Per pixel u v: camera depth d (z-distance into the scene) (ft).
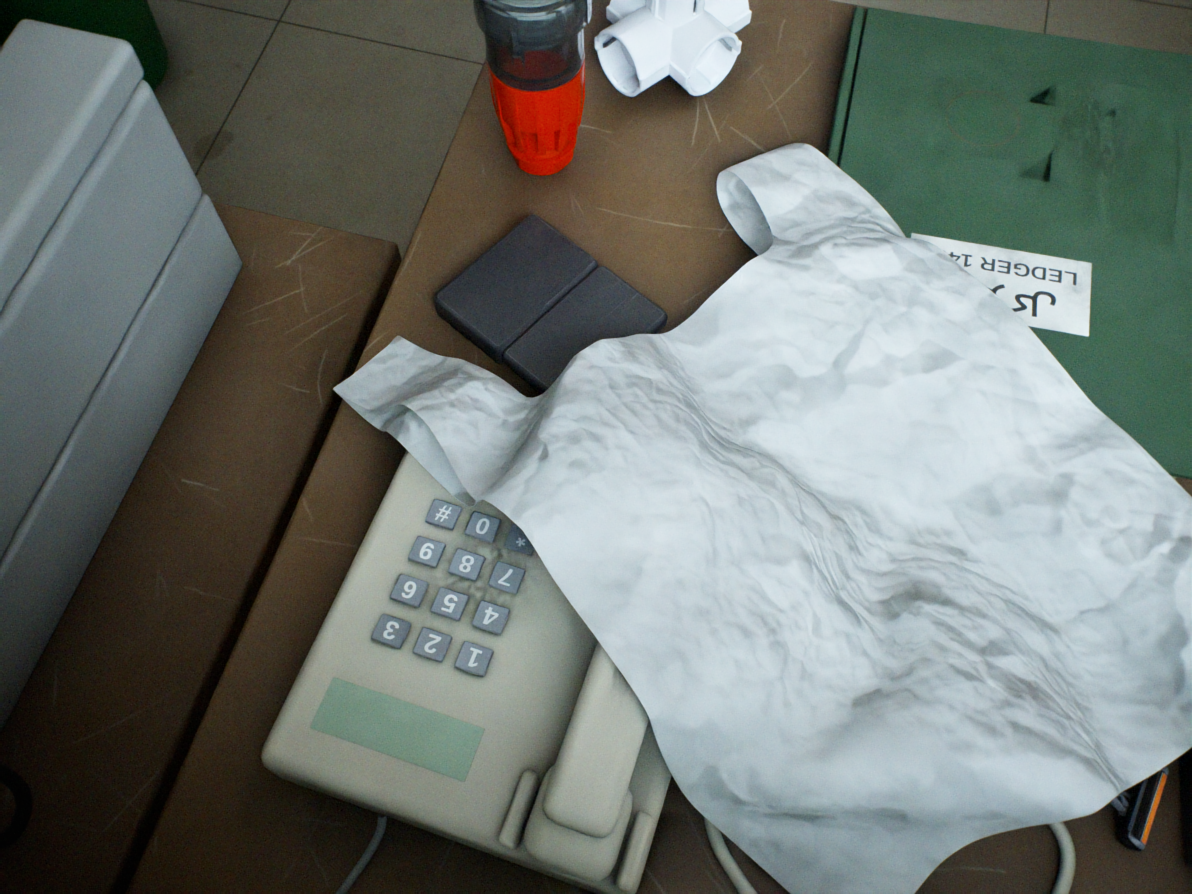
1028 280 2.038
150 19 5.523
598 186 2.244
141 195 1.962
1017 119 2.214
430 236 2.186
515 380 2.037
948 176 2.150
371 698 1.657
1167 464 1.869
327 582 1.858
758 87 2.363
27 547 1.879
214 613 2.039
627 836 1.569
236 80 5.718
